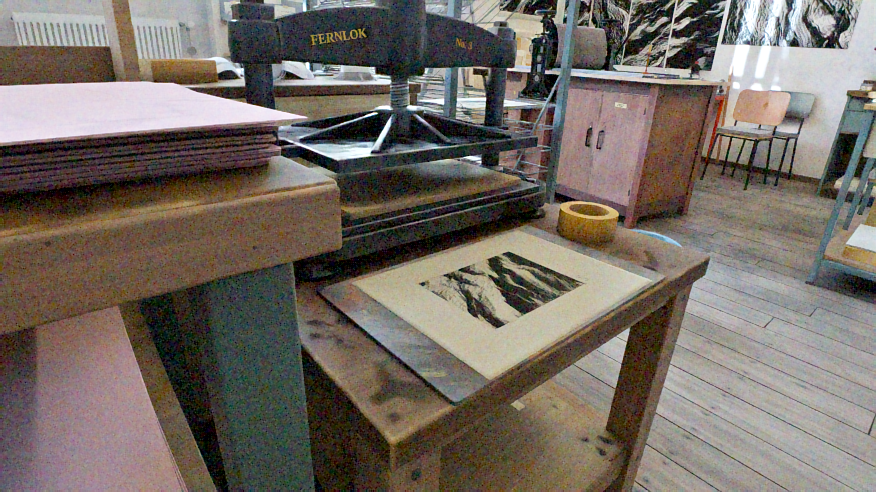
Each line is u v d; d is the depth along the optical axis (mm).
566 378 1508
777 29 4284
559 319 584
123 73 679
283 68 1155
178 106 323
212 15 3129
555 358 543
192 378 1112
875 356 1671
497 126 1007
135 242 212
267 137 300
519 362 499
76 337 624
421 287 650
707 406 1400
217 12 3136
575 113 3095
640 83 2653
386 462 413
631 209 2848
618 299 639
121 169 253
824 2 3967
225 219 236
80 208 215
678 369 1571
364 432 437
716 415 1367
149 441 465
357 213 698
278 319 319
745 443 1260
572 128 3140
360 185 835
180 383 947
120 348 606
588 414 1055
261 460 348
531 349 521
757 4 4365
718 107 4849
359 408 435
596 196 3079
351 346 524
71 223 200
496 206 851
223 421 333
